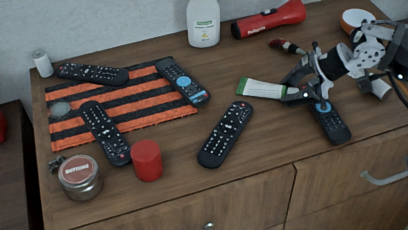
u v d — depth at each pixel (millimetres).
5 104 1029
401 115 847
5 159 913
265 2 1080
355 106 868
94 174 725
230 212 803
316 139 815
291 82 878
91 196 741
